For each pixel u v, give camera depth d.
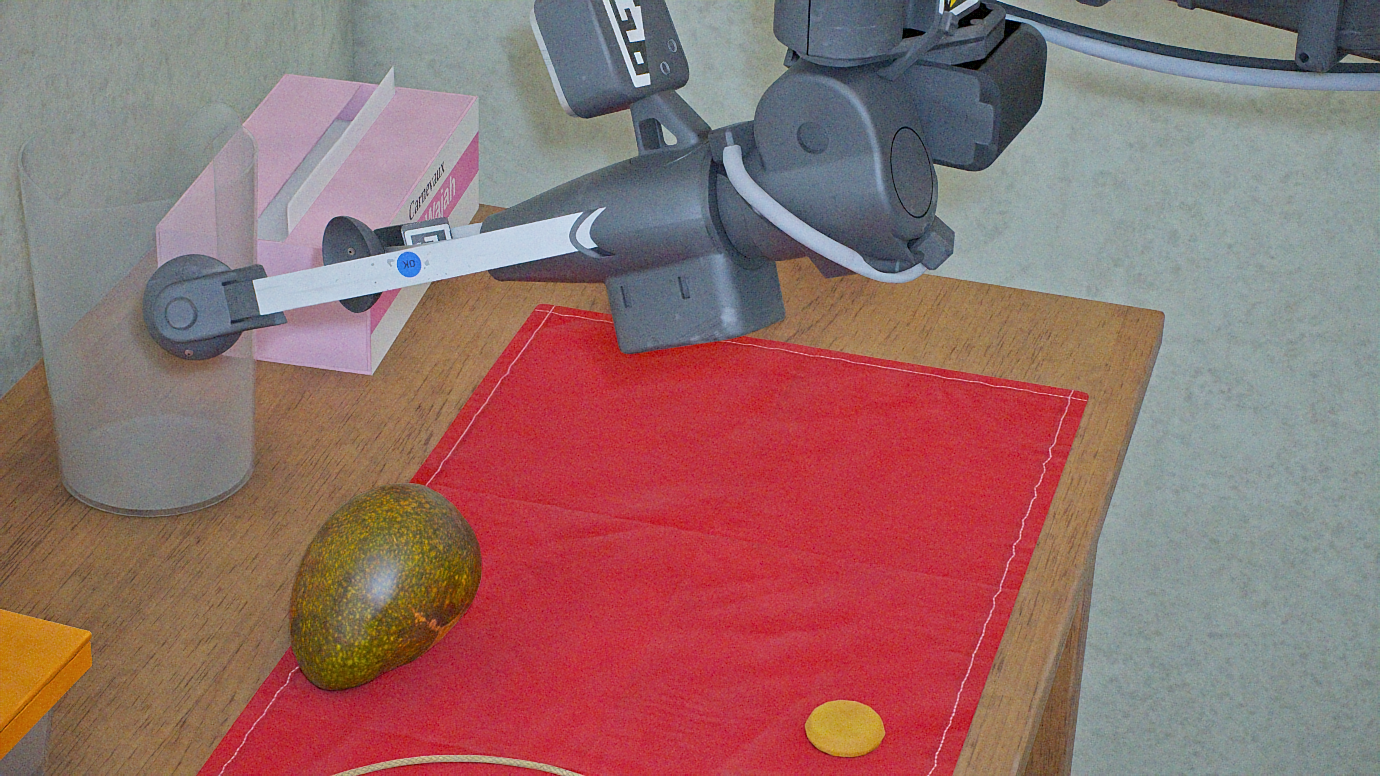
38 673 1.203
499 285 1.650
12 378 1.594
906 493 1.470
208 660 1.327
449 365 1.569
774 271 1.085
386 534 1.287
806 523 1.442
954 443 1.514
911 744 1.288
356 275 1.086
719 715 1.302
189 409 1.520
